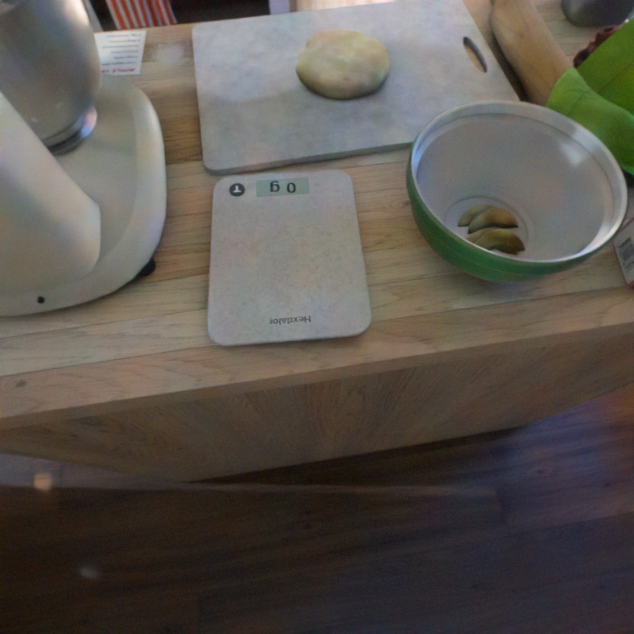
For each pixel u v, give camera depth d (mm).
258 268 423
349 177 473
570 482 1203
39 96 377
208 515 1170
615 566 1115
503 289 432
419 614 1071
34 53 351
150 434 570
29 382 392
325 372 406
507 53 562
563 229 422
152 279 439
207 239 460
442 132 419
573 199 422
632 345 542
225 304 406
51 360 401
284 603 1082
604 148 386
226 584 1100
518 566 1115
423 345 407
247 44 587
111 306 425
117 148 469
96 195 441
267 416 579
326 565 1118
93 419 458
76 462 673
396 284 435
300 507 1179
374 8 623
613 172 379
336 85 521
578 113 465
